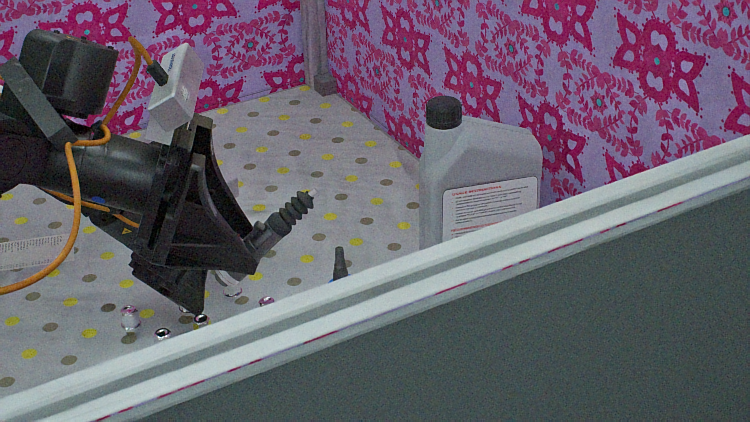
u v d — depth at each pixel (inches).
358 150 71.15
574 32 53.26
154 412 16.51
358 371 18.15
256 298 59.12
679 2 46.72
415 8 65.26
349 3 72.19
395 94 70.36
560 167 57.37
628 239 19.92
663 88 49.05
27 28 67.60
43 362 55.45
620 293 20.48
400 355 18.45
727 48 45.14
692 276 21.29
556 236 19.78
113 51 36.97
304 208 39.44
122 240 52.84
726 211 20.91
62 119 35.41
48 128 35.32
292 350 17.50
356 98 75.24
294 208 39.44
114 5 69.58
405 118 70.13
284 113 75.35
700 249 21.04
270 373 17.26
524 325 19.60
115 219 51.60
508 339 19.56
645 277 20.62
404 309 18.25
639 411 22.40
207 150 38.75
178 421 16.80
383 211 65.45
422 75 66.78
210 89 75.37
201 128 38.33
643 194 21.11
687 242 20.76
